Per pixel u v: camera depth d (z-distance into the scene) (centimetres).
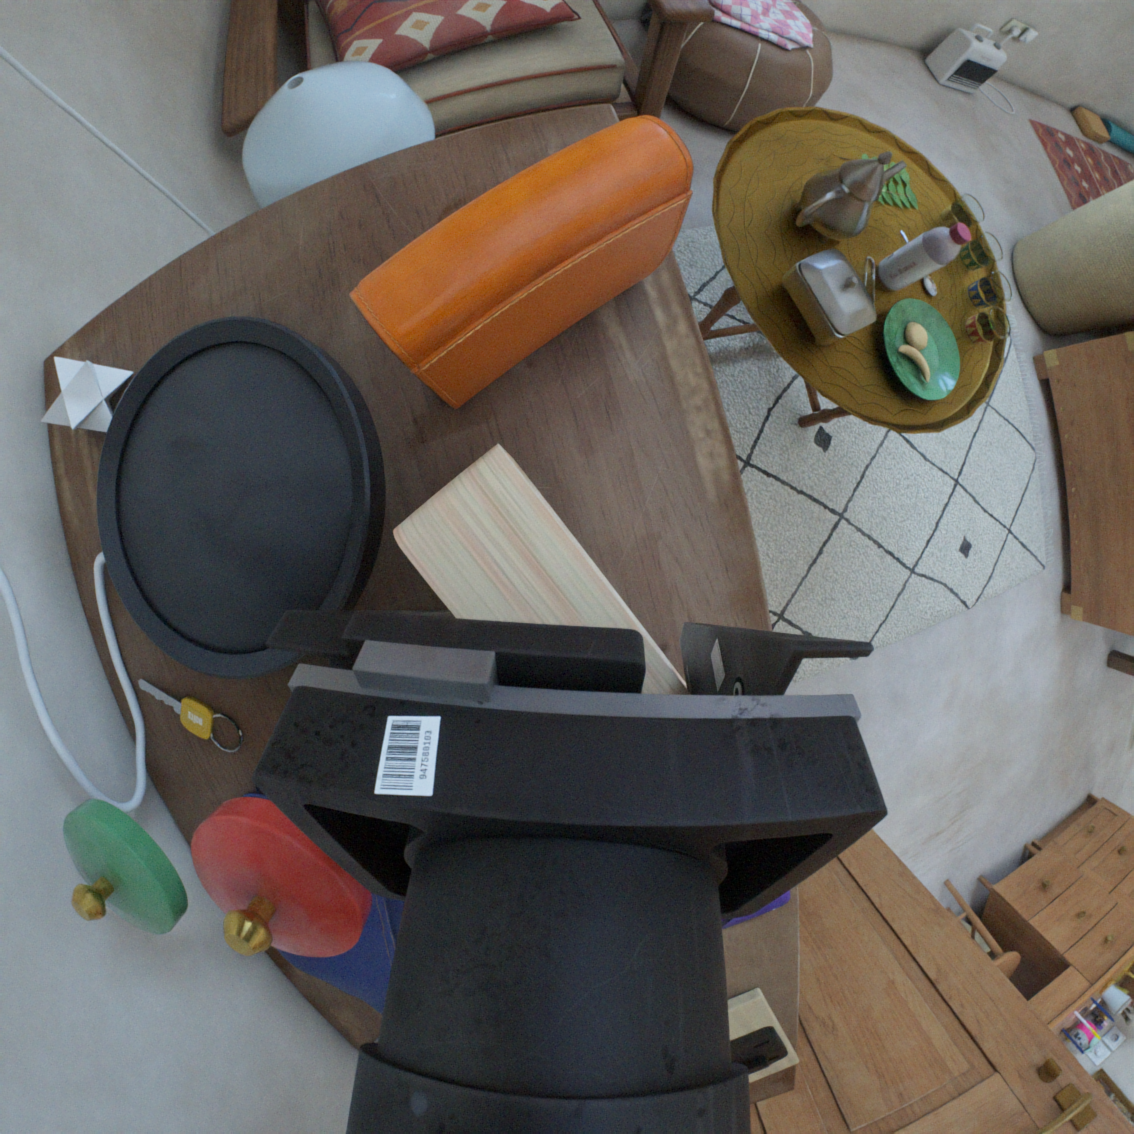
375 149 30.1
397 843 10.6
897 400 61.4
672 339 20.8
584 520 21.9
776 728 7.0
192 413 18.8
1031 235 86.0
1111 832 103.9
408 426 21.0
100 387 17.8
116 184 23.6
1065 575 112.0
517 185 10.8
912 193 55.1
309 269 19.5
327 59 48.1
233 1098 14.8
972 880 130.5
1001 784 122.9
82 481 20.3
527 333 16.1
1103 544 91.1
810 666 110.0
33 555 18.3
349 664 8.1
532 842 5.9
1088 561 98.3
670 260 20.2
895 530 105.9
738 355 98.5
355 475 19.4
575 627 8.1
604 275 15.1
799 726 7.0
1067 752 124.2
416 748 6.5
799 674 110.3
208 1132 11.1
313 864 13.2
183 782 23.3
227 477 19.4
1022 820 127.6
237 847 12.9
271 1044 21.0
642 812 5.9
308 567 20.2
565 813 5.9
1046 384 102.2
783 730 6.9
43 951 10.1
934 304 59.1
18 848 11.8
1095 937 71.3
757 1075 29.2
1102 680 120.4
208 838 13.0
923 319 58.4
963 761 119.5
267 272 19.3
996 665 114.8
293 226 19.0
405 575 22.0
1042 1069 21.1
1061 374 91.5
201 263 18.9
